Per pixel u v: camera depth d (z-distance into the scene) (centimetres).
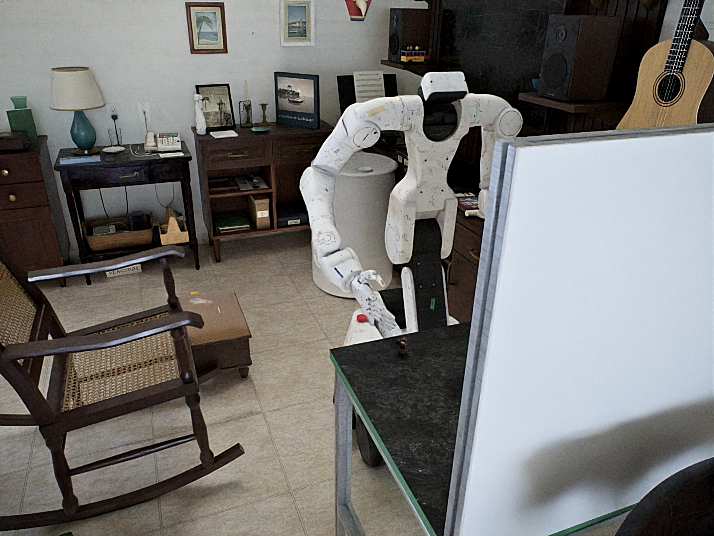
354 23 351.6
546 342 69.8
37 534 170.6
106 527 173.3
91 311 292.0
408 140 169.6
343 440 146.3
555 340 70.3
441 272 187.1
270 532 172.8
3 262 178.8
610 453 86.5
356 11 344.8
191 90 332.5
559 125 242.8
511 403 72.5
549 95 206.3
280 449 204.8
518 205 58.8
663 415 87.4
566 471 84.2
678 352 81.4
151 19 309.2
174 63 322.9
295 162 337.9
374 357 134.8
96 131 322.6
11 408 222.4
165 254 199.2
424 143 165.3
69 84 284.3
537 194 59.1
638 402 83.2
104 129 323.7
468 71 283.4
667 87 175.1
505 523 84.2
